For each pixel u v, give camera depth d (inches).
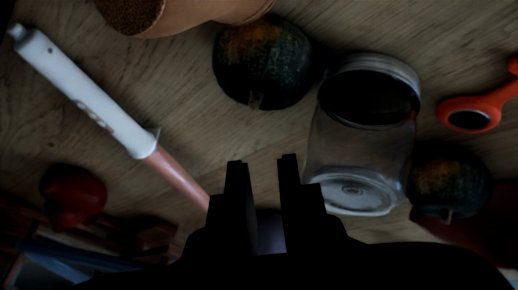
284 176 6.31
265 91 12.48
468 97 13.52
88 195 26.28
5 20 36.18
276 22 11.94
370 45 12.84
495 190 17.74
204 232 5.64
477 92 13.44
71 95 16.97
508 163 16.14
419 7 11.34
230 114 17.76
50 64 16.01
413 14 11.57
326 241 5.12
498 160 16.13
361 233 25.12
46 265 34.09
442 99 14.07
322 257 4.01
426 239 23.68
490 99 13.25
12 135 25.01
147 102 18.49
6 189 34.64
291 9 12.40
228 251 5.40
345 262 3.91
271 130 18.06
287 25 12.06
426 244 4.01
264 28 11.78
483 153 15.98
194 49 14.86
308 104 15.97
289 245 5.86
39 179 30.58
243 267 4.02
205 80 16.21
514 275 25.04
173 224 32.09
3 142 26.25
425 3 11.20
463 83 13.25
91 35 15.54
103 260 29.03
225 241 5.36
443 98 14.02
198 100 17.45
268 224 24.23
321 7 12.09
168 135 20.55
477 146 15.71
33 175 30.15
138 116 19.69
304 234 5.28
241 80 12.25
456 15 11.28
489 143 15.41
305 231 5.33
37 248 30.20
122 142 18.95
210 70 15.63
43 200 34.81
